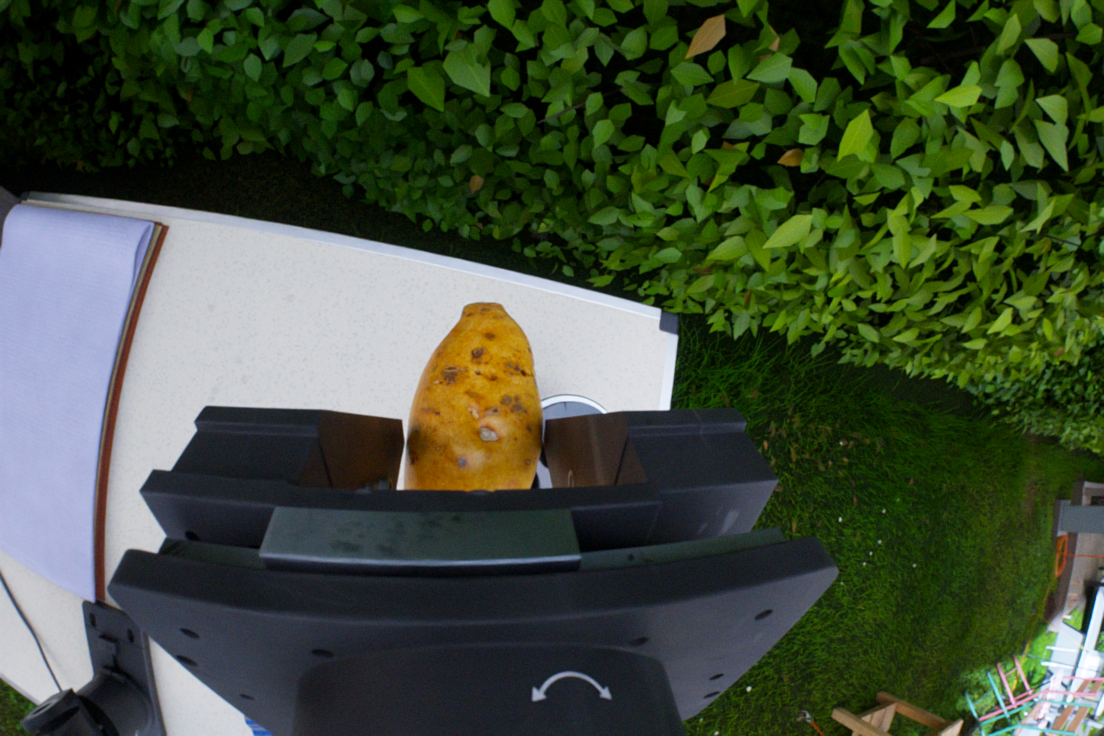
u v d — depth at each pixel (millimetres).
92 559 219
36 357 219
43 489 209
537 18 327
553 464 150
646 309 387
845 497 1288
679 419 81
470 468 141
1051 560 1901
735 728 1076
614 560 57
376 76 657
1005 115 232
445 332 341
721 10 354
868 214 389
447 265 347
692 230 550
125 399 261
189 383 281
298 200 970
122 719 173
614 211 546
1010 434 1649
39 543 197
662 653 55
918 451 1428
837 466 1291
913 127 257
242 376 294
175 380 277
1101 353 737
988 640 1540
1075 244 247
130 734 173
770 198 407
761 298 765
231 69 448
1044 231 304
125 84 511
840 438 1307
